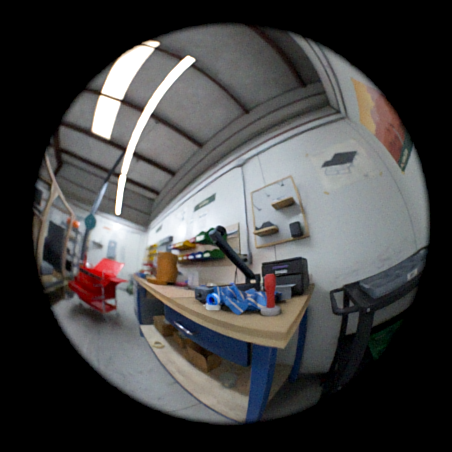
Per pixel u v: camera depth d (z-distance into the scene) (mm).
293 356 470
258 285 645
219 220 1441
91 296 653
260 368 154
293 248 820
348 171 618
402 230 220
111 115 1213
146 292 850
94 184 2668
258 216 1076
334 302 280
